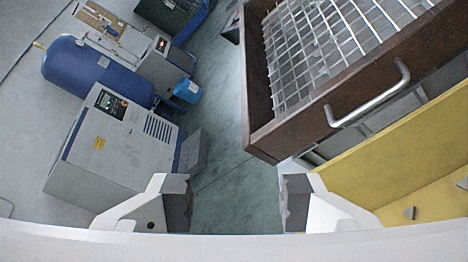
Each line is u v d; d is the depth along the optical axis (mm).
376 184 331
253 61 512
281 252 62
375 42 516
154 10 4855
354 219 84
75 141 2211
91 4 4389
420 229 67
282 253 62
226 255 61
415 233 65
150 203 95
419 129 259
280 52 610
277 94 485
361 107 279
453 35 250
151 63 3761
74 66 2781
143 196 97
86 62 2849
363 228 80
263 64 536
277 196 1759
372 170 308
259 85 477
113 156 2405
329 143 407
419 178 326
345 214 88
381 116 437
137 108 2887
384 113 435
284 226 107
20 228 63
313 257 60
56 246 59
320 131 353
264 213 1771
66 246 60
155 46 3674
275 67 542
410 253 59
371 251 61
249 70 481
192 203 116
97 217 83
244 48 521
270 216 1721
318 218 99
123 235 66
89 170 2177
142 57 3835
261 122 418
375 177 319
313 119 337
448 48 262
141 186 2451
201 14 4883
